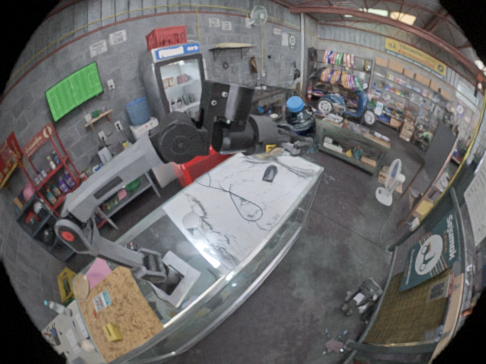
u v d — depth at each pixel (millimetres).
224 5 1627
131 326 291
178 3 1173
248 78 2918
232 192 768
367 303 882
